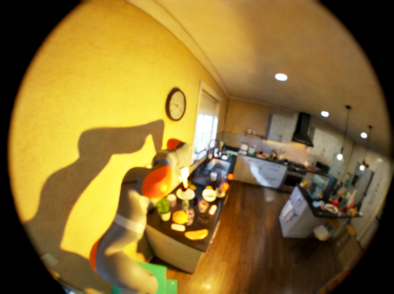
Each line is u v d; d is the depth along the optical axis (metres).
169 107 0.885
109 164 0.538
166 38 0.594
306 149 2.897
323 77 0.623
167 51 0.674
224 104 3.135
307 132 2.613
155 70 0.659
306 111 2.326
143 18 0.331
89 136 0.391
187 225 0.890
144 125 0.744
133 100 0.593
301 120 2.642
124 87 0.500
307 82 0.949
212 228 0.888
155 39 0.518
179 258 0.889
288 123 2.768
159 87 0.762
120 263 0.210
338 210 0.822
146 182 0.416
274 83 1.491
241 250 1.370
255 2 0.210
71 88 0.227
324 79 0.641
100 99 0.393
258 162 3.150
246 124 3.563
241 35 0.619
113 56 0.347
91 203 0.425
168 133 1.045
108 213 0.542
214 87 1.955
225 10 0.356
